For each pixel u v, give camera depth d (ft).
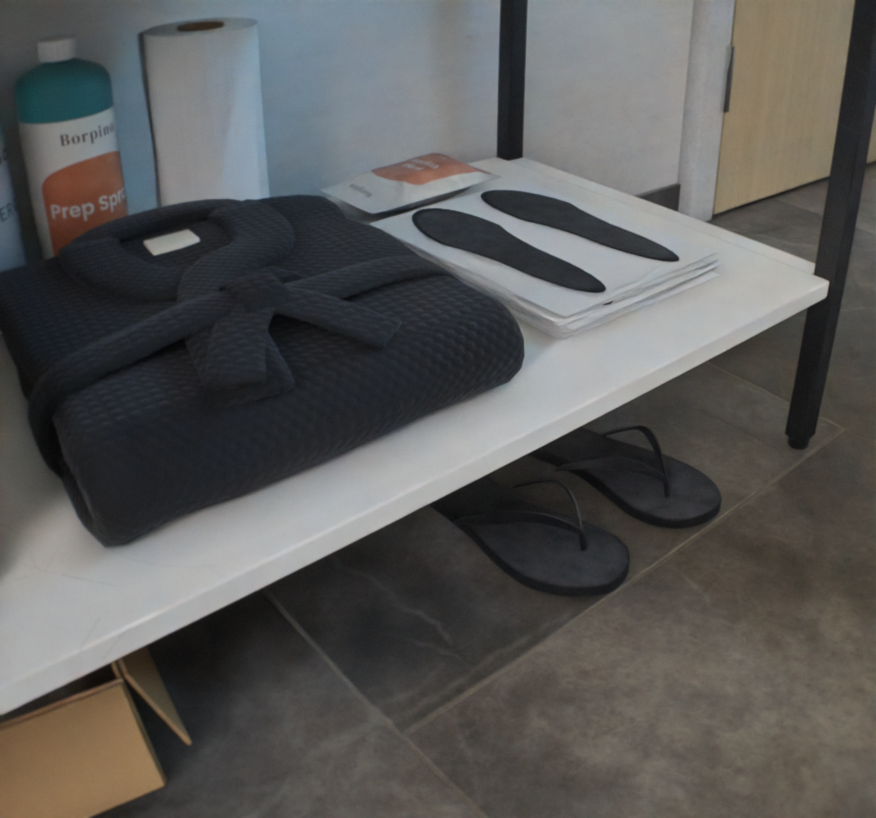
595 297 2.441
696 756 1.968
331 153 3.286
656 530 2.695
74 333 1.791
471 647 2.235
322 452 1.728
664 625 2.345
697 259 2.721
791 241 4.907
